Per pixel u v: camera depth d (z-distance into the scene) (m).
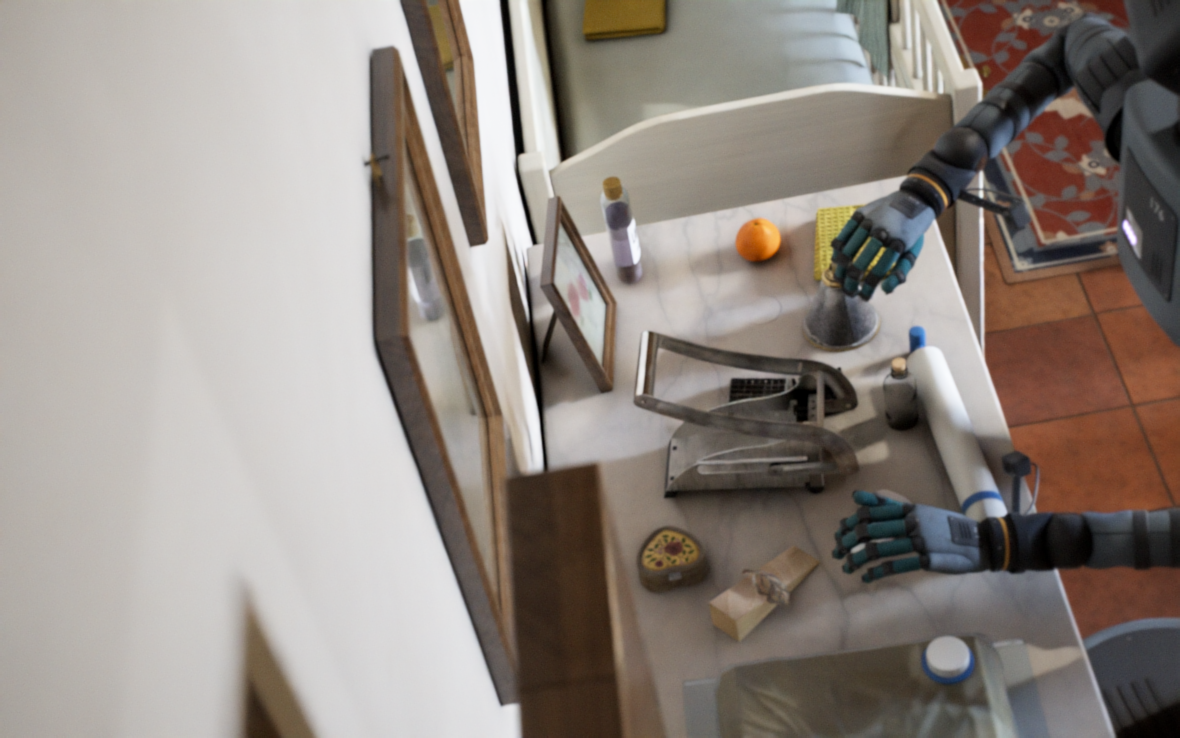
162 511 0.645
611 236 2.373
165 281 0.703
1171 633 2.767
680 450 2.191
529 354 2.332
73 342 0.583
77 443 0.570
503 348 2.002
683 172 2.672
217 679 0.676
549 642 0.695
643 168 2.661
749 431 2.044
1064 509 3.235
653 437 2.234
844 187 2.718
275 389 0.857
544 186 2.654
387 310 1.169
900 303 2.318
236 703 0.695
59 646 0.523
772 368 2.114
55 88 0.612
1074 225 3.717
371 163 1.246
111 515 0.590
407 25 1.653
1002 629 1.955
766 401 2.136
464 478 1.397
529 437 2.120
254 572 0.757
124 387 0.628
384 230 1.225
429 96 1.705
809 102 2.599
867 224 2.059
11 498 0.507
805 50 3.469
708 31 3.563
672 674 1.989
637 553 2.073
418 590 1.156
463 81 1.991
